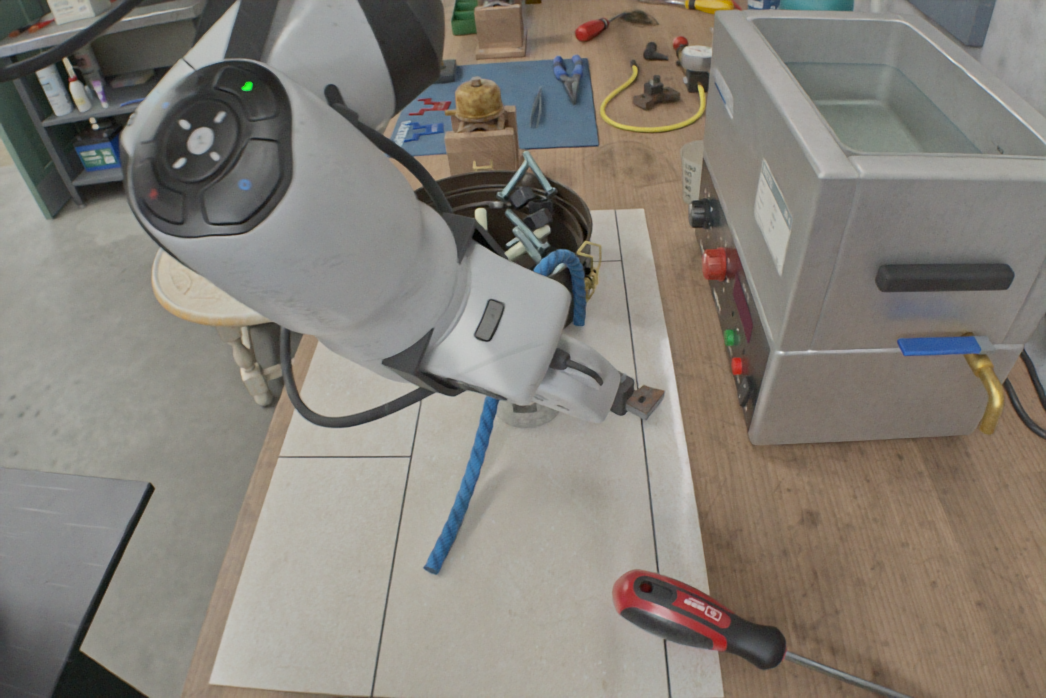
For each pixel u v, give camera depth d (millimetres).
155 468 1678
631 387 532
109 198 2808
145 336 2076
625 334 615
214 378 1909
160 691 1248
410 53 303
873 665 385
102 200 2803
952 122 457
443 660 412
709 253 565
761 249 454
